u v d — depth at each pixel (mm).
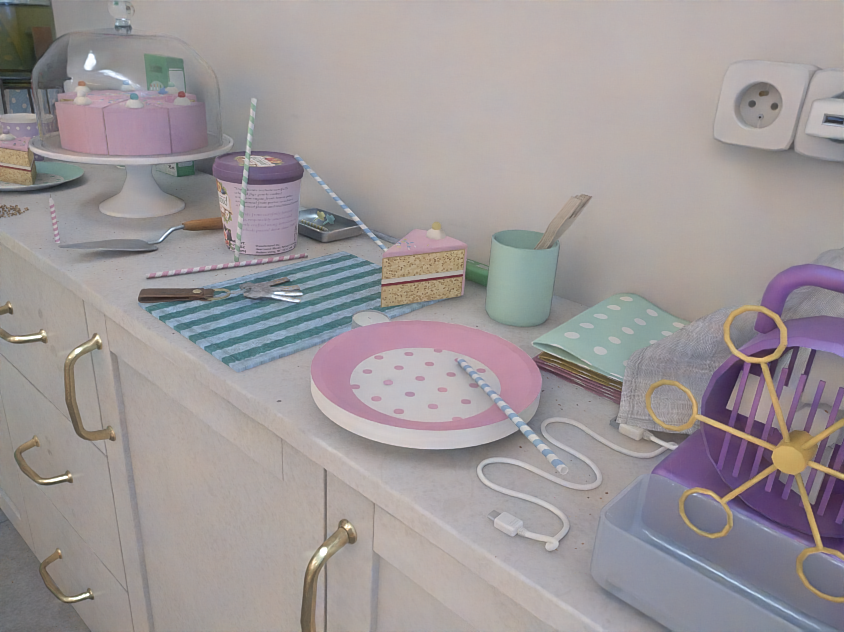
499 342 630
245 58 1144
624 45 702
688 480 416
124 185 1035
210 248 904
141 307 720
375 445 517
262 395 574
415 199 960
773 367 414
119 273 805
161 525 854
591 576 407
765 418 395
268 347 646
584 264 801
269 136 1154
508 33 791
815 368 369
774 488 405
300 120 1088
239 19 1128
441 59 866
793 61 603
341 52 985
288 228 894
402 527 493
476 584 453
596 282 797
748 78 591
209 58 1215
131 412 824
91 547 1071
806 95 566
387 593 543
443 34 854
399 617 540
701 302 717
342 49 982
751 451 424
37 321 959
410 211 973
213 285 778
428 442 492
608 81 724
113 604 1070
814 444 337
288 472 585
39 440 1118
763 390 398
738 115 612
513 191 843
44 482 1031
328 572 583
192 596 845
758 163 644
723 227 682
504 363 605
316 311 728
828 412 367
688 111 676
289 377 604
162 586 912
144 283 782
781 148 588
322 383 541
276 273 824
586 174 770
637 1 682
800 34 595
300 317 712
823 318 374
